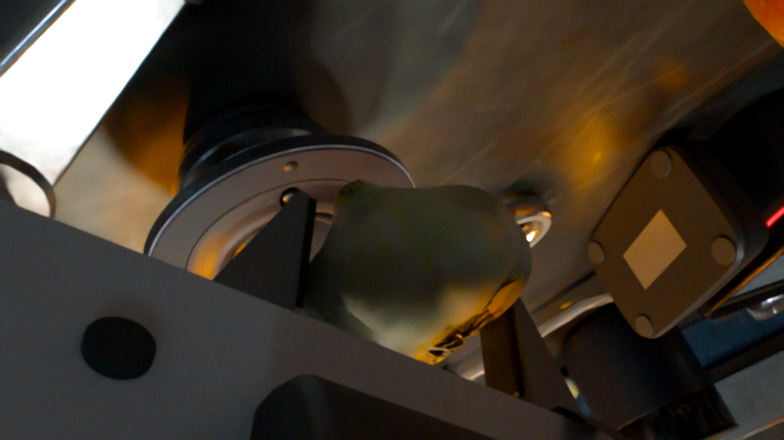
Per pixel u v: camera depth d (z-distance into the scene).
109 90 0.132
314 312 0.115
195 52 0.156
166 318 0.061
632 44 0.218
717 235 0.271
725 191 0.268
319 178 0.156
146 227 0.204
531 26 0.192
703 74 0.252
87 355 0.053
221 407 0.058
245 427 0.058
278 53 0.165
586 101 0.237
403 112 0.204
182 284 0.064
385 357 0.073
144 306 0.061
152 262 0.064
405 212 0.109
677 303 0.307
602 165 0.285
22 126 0.132
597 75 0.226
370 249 0.106
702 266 0.285
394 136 0.212
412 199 0.110
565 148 0.260
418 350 0.122
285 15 0.156
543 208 0.277
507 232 0.114
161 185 0.191
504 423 0.077
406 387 0.072
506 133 0.235
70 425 0.050
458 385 0.077
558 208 0.306
